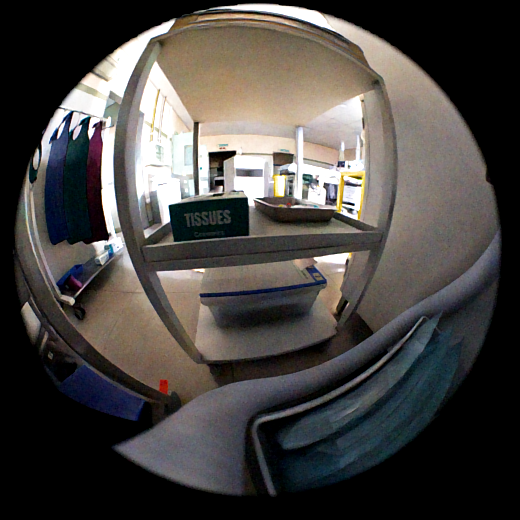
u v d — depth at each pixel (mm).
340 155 5481
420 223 170
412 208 187
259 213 377
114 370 72
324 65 75
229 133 4461
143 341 366
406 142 135
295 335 338
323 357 362
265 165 1774
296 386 153
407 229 212
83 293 455
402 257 233
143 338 378
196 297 640
